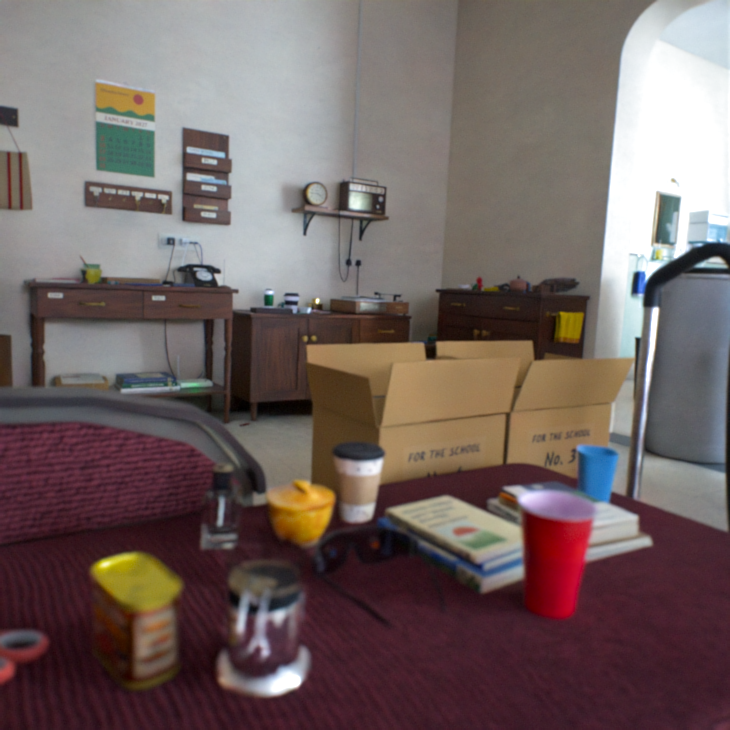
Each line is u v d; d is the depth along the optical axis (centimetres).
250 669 54.4
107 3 317.6
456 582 76.8
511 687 57.9
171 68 338.3
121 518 95.7
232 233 368.5
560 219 363.8
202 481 102.0
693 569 83.9
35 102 306.2
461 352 189.9
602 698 57.9
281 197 382.3
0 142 300.5
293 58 375.0
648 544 91.0
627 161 340.3
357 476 92.9
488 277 416.4
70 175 318.6
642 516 103.9
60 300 286.8
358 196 391.1
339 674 57.7
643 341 138.3
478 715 54.1
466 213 433.3
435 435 144.2
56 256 319.8
